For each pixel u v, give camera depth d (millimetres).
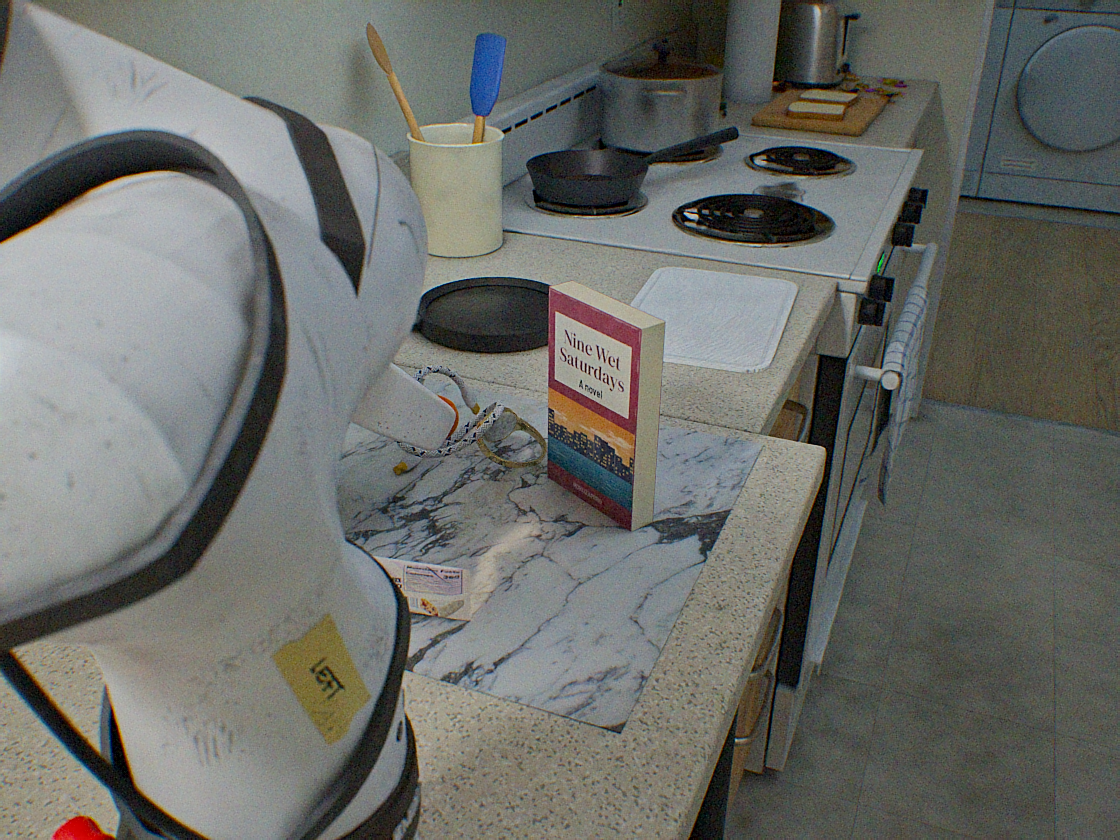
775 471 952
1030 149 4822
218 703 361
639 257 1454
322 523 330
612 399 830
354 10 1383
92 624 272
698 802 644
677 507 895
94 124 349
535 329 1170
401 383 805
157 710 368
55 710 280
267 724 373
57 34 340
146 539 259
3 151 344
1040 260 4269
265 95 1249
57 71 340
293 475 306
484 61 1433
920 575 2376
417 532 856
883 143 2059
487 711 680
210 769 381
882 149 2019
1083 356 3444
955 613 2258
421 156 1389
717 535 859
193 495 260
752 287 1348
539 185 1637
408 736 466
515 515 881
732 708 709
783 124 2153
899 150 2008
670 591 792
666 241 1523
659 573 812
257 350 277
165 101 356
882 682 2066
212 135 357
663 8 2573
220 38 1160
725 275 1385
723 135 1768
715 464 959
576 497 907
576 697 691
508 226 1558
